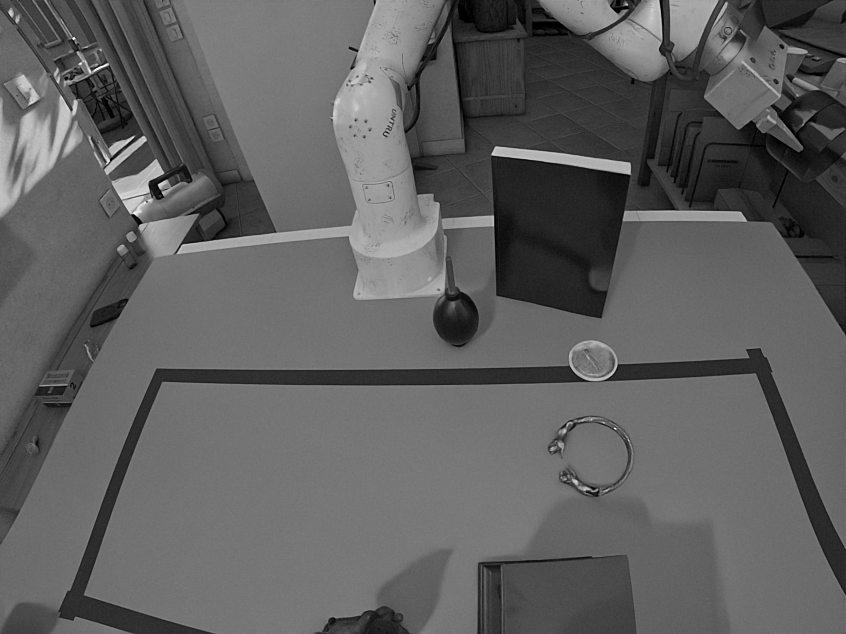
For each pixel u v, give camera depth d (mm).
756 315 510
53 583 398
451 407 498
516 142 2522
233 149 2522
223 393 555
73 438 536
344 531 420
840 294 1132
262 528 431
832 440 382
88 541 431
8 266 1068
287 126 1586
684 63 369
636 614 326
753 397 438
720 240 611
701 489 387
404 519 421
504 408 487
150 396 568
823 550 319
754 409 429
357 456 474
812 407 412
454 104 2294
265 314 641
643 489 401
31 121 1119
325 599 377
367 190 518
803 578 309
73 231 1335
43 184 1187
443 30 493
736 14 316
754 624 295
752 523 352
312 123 1616
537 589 263
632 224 659
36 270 1175
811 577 308
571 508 403
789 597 302
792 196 1593
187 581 396
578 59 3460
